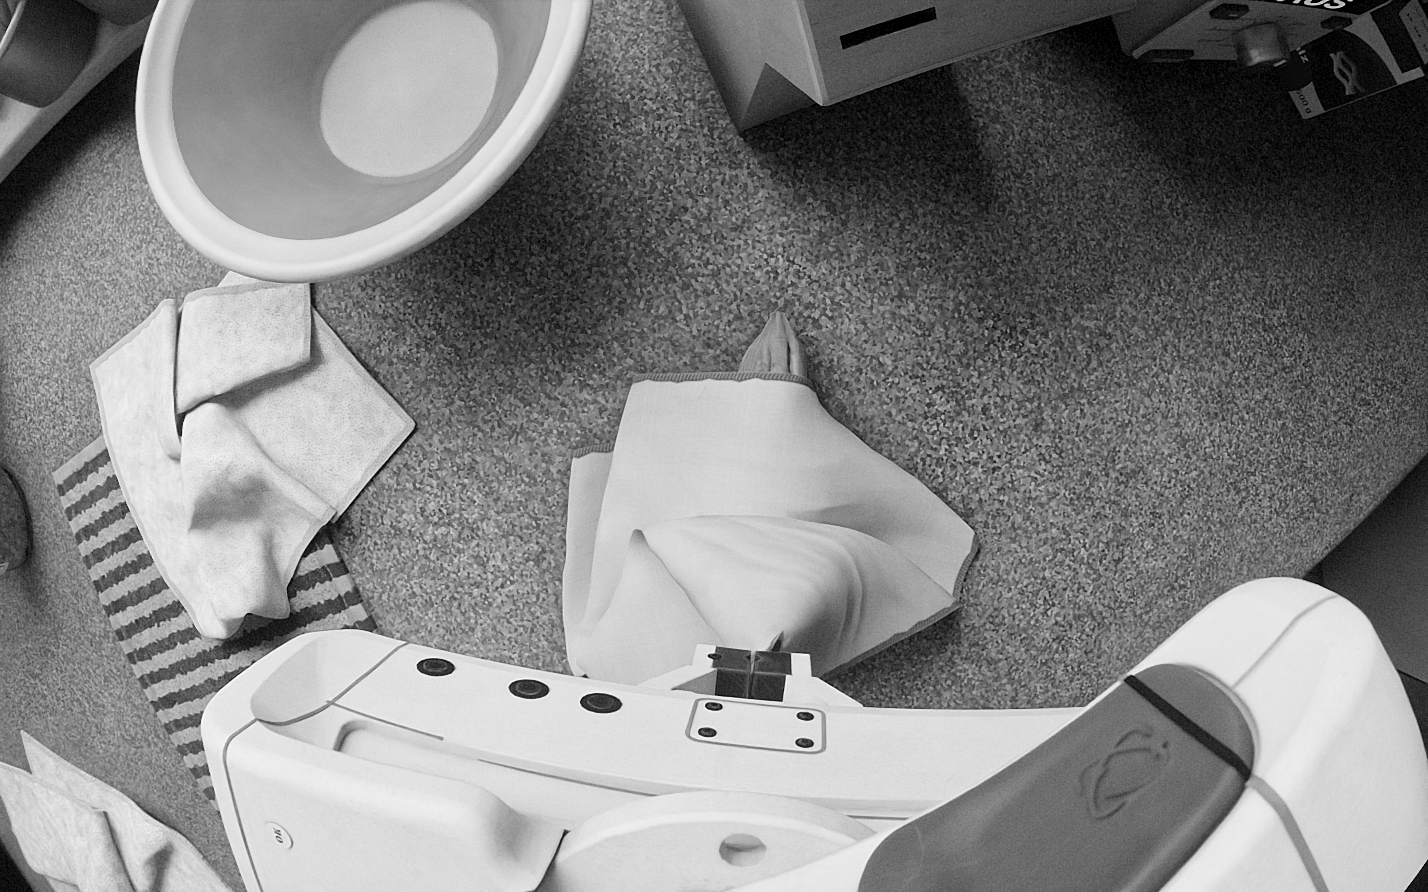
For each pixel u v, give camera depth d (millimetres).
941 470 360
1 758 347
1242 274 363
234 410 342
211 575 309
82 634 350
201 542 313
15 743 347
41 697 348
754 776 124
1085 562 363
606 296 356
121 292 349
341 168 339
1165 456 363
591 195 355
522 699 143
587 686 152
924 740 138
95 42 303
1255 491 365
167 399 318
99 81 324
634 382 349
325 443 351
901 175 358
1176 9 254
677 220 356
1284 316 364
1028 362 361
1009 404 360
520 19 310
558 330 355
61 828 328
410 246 253
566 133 354
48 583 348
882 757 132
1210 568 365
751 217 357
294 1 306
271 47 308
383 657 149
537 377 355
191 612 344
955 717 148
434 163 343
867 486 335
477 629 356
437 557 355
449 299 354
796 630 218
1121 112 361
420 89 343
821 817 95
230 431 326
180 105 263
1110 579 363
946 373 360
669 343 357
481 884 87
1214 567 365
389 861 88
